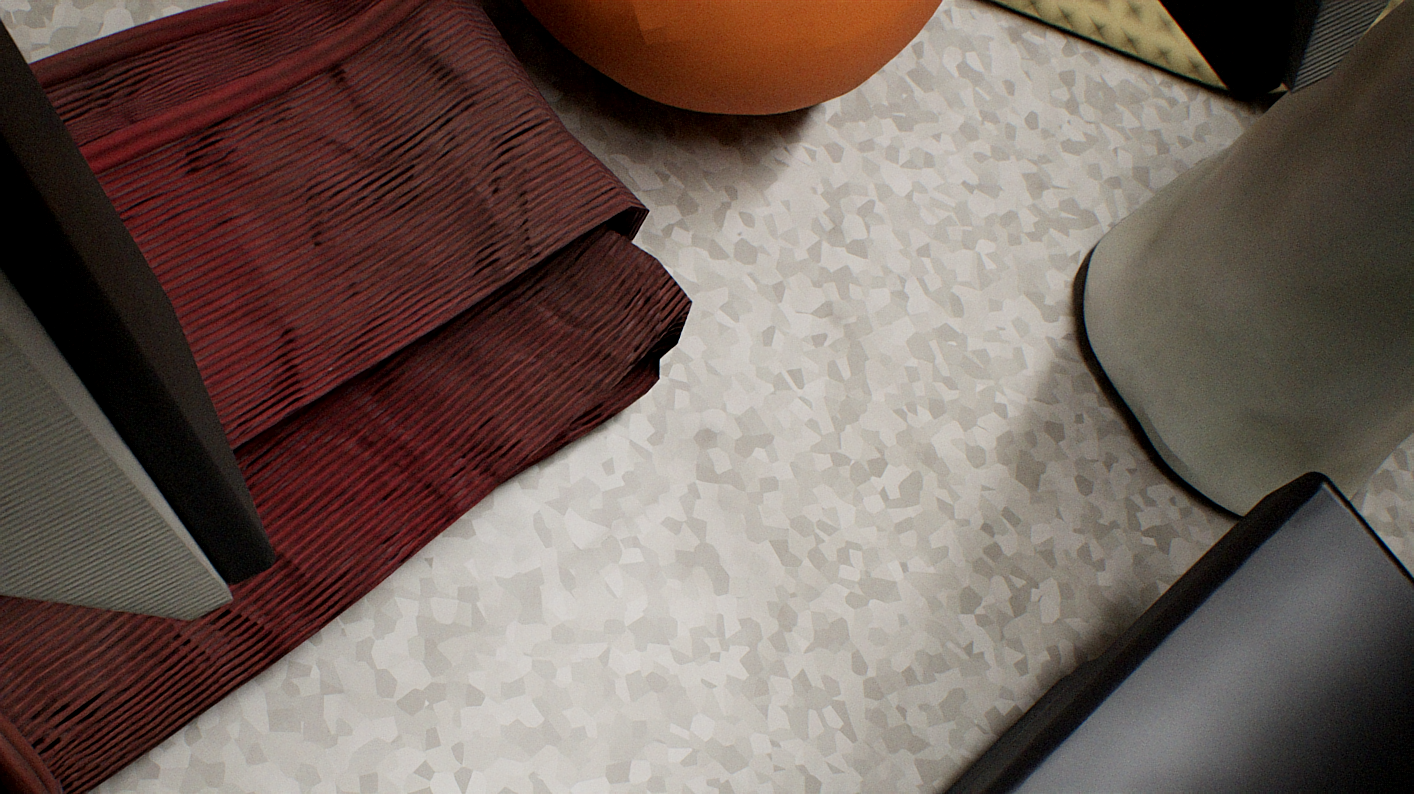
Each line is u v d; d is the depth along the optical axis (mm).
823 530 298
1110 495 315
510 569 281
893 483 304
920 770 289
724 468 297
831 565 296
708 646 286
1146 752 265
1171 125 345
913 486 305
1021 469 312
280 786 262
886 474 304
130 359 66
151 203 262
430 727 271
